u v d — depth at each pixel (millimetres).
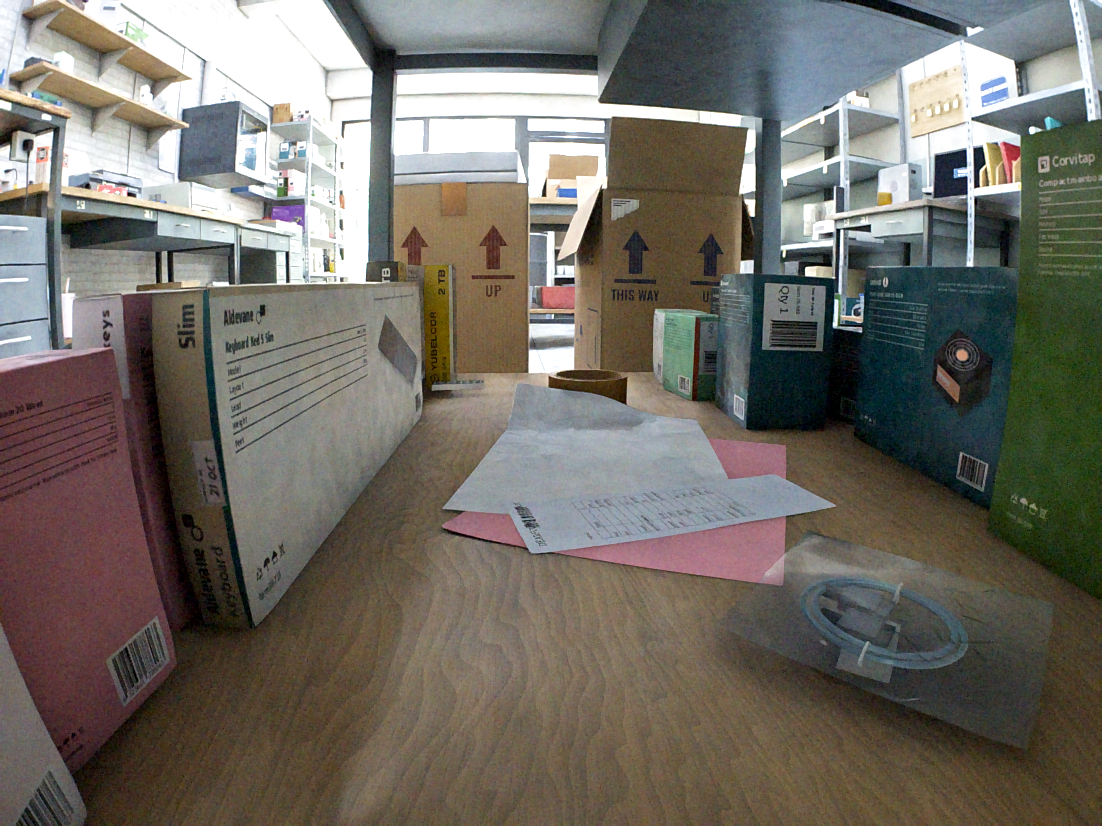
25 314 1190
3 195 1345
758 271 1038
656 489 440
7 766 85
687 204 1121
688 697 208
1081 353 257
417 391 648
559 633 254
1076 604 236
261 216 4666
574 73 948
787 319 602
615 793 161
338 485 369
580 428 626
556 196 2941
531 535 357
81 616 148
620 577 308
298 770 159
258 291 251
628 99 870
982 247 2470
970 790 140
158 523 217
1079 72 1634
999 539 327
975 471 393
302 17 4482
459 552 334
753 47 622
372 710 195
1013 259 2261
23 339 1150
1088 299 249
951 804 136
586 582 302
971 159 2013
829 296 599
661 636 251
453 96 6471
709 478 466
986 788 138
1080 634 209
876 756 165
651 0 520
